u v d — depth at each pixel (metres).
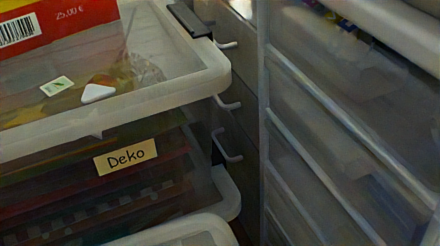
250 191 0.705
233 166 0.761
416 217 0.312
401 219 0.324
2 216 0.467
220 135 0.782
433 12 0.229
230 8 0.542
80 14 0.529
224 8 0.558
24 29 0.496
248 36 0.510
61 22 0.519
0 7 0.467
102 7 0.542
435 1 0.224
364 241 0.401
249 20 0.492
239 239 0.852
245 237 0.855
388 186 0.339
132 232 0.622
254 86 0.542
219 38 0.617
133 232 0.622
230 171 0.792
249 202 0.732
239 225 0.879
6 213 0.468
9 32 0.487
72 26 0.530
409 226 0.316
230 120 0.691
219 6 0.574
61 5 0.508
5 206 0.473
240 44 0.543
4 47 0.492
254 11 0.470
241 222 0.832
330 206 0.438
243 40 0.529
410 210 0.318
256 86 0.535
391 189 0.336
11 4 0.473
